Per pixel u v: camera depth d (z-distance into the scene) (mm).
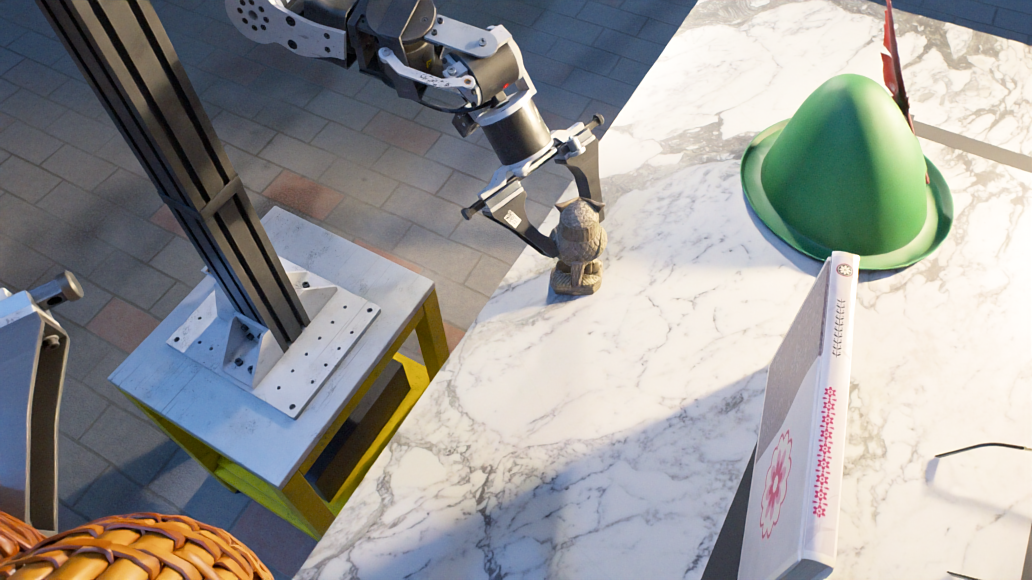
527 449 704
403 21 649
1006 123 925
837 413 504
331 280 1108
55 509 280
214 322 1061
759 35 1041
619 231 850
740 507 665
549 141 708
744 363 748
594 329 777
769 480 600
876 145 770
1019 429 697
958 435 696
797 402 569
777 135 925
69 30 602
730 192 878
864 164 774
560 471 691
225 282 914
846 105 775
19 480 261
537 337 774
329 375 1011
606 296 800
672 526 658
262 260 898
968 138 912
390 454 707
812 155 798
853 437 699
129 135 714
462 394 740
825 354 532
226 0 678
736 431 707
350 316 1058
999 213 844
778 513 540
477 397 737
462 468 696
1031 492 663
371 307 1066
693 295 797
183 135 710
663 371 746
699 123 945
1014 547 637
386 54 656
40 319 282
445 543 657
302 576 646
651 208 868
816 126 794
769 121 943
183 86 686
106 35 598
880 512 658
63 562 187
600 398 732
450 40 654
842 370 522
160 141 689
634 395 732
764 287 799
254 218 853
